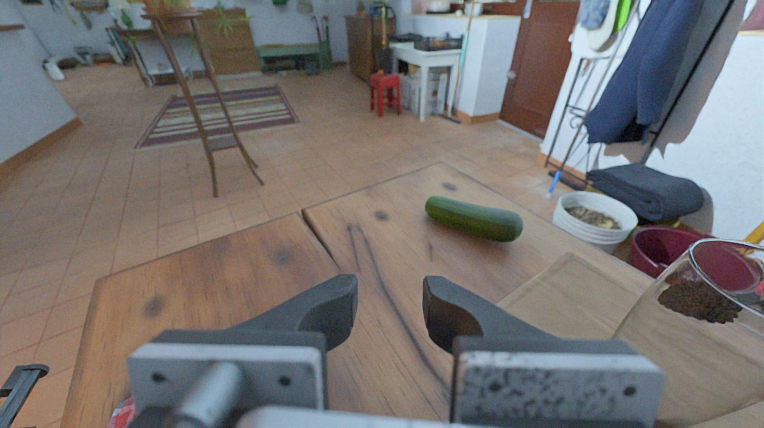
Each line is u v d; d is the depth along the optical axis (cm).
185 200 194.1
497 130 285.0
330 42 570.2
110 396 26.1
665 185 131.9
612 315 31.6
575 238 41.9
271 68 556.6
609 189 149.0
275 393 6.3
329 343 11.2
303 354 6.3
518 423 6.1
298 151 254.9
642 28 132.7
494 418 6.2
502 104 298.4
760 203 122.3
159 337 6.8
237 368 6.1
